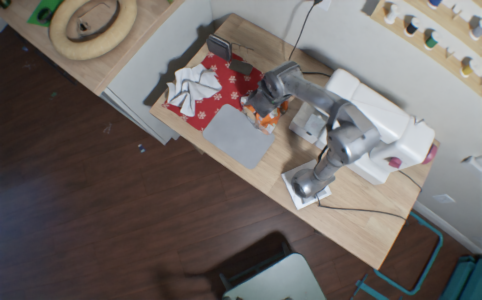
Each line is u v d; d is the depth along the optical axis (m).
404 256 1.516
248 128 0.952
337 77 0.697
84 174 1.687
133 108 1.097
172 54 1.109
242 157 0.928
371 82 0.930
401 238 1.543
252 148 0.935
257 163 0.922
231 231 1.586
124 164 1.697
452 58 0.600
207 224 1.599
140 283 1.523
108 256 1.563
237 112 0.967
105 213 1.626
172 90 0.942
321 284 1.499
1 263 1.546
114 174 1.683
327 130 0.480
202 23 1.158
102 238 1.589
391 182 0.899
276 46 1.032
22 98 1.840
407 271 1.493
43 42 0.892
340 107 0.437
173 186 1.657
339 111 0.442
